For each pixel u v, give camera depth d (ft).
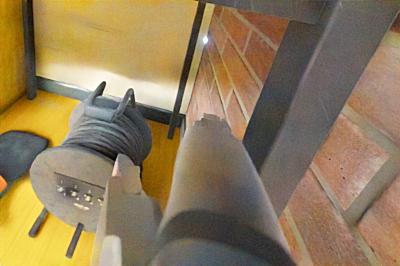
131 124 1.672
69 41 2.625
